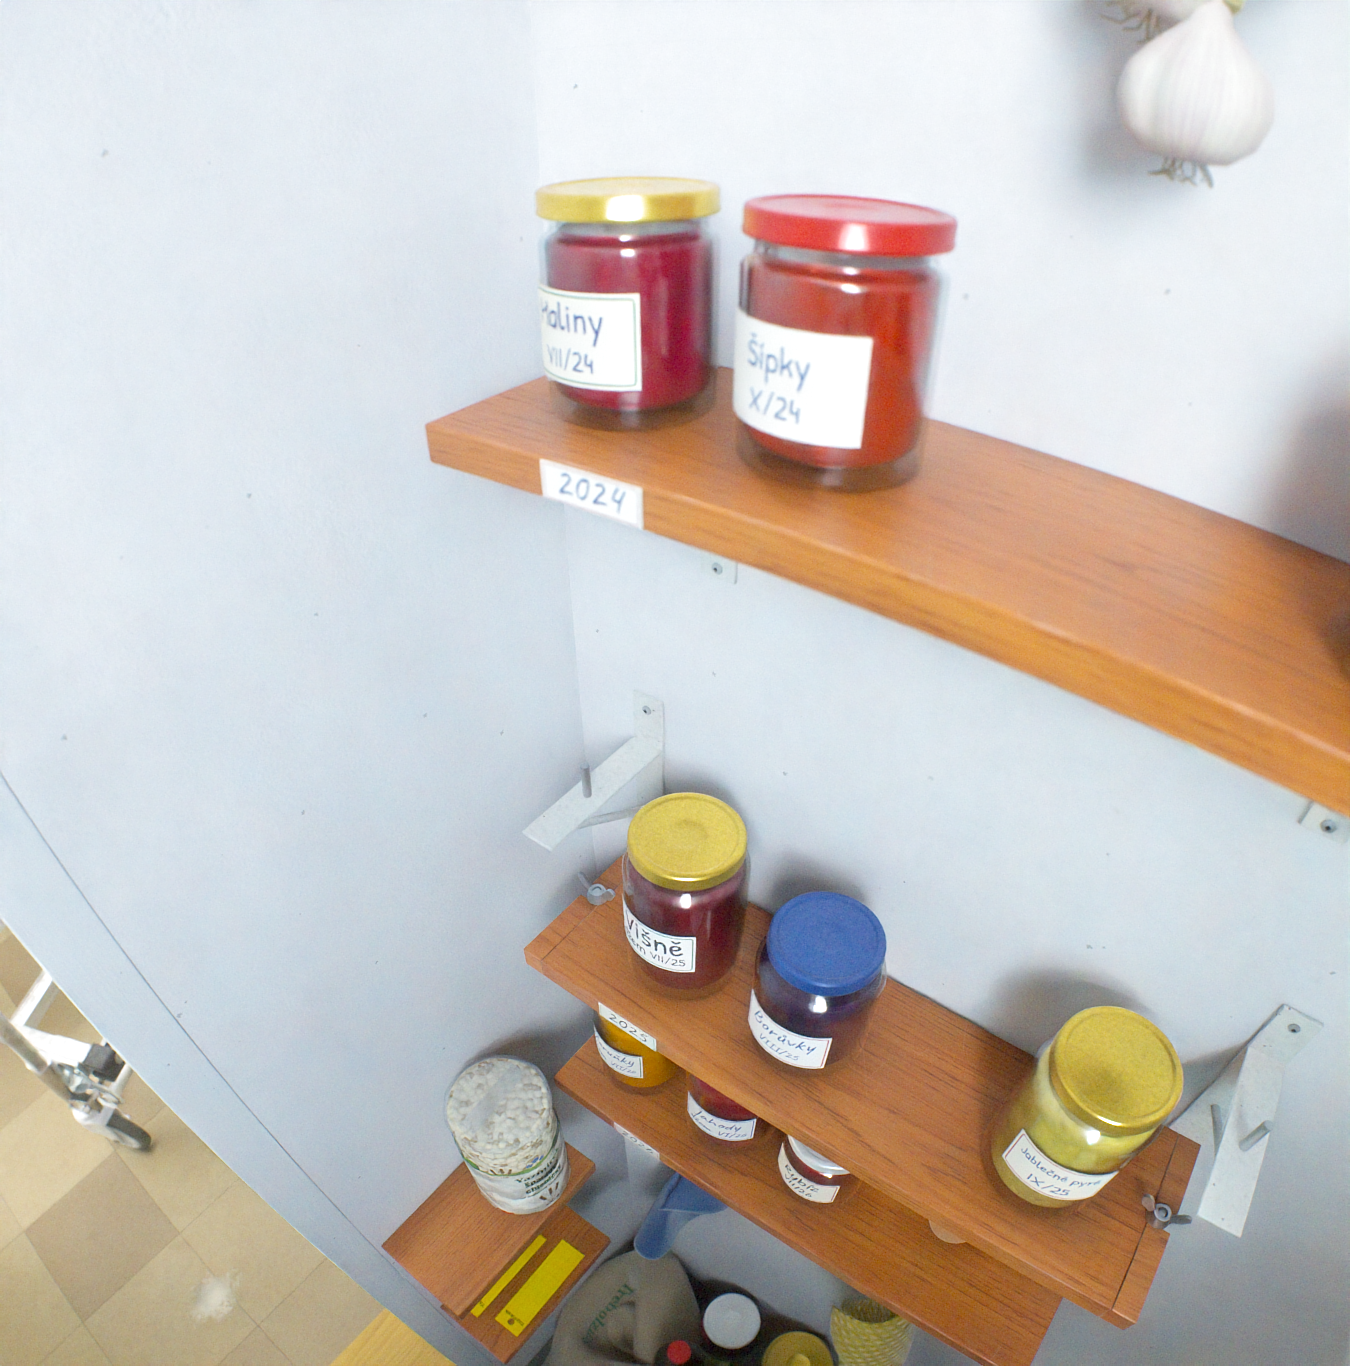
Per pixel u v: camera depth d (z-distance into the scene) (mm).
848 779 489
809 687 467
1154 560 251
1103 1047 387
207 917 409
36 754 300
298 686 400
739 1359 1195
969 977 519
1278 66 186
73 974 352
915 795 464
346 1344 1282
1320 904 339
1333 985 354
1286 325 232
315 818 446
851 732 467
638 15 293
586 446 308
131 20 204
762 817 556
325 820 452
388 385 365
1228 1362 579
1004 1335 549
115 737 328
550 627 542
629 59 309
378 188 310
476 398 410
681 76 302
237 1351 1257
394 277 339
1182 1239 530
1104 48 213
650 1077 684
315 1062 527
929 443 313
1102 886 416
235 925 427
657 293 283
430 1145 697
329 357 334
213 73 235
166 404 286
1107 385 283
